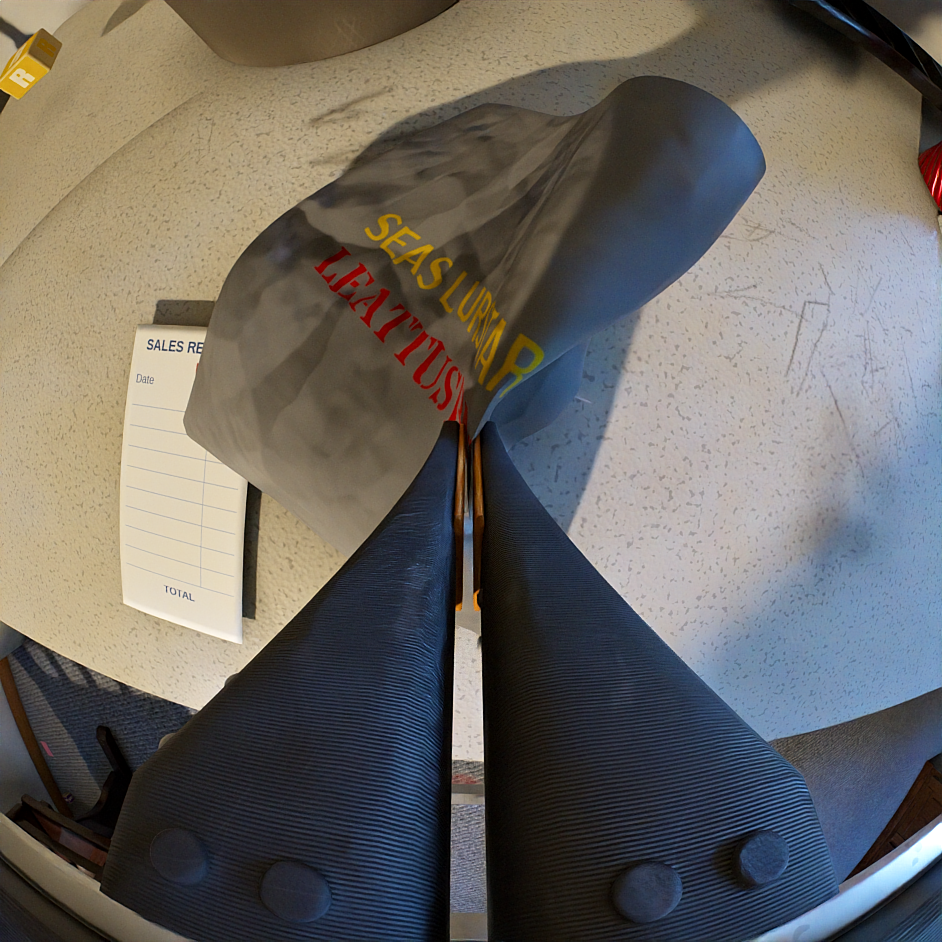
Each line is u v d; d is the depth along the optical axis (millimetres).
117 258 180
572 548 55
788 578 198
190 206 178
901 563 199
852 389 189
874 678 207
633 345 187
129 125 170
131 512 186
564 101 175
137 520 186
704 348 188
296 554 195
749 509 195
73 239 177
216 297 184
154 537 187
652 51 170
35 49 86
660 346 187
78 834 537
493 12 168
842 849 1119
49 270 179
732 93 173
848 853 1130
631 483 193
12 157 164
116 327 184
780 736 209
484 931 268
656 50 170
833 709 208
